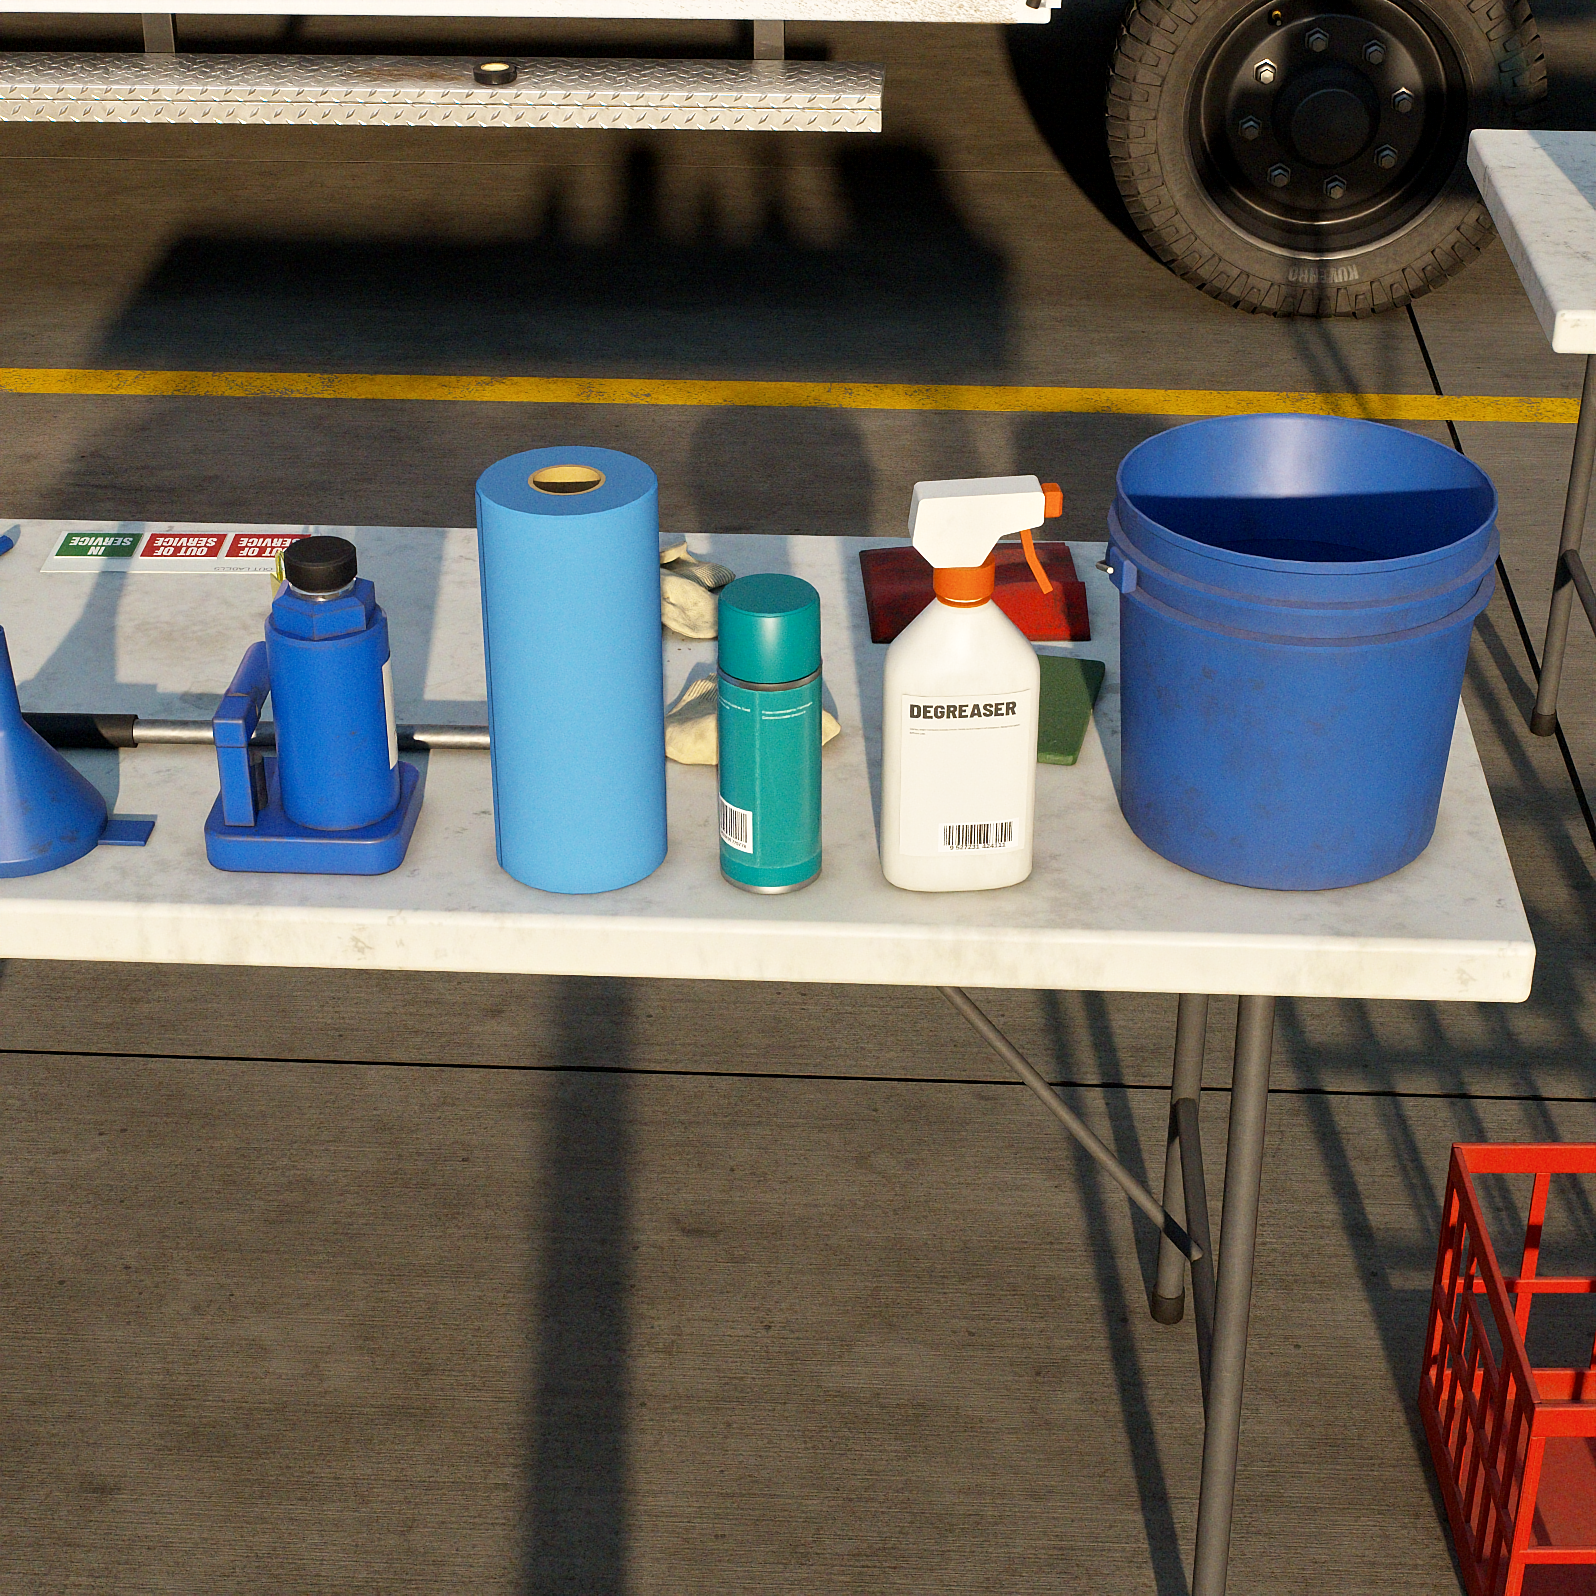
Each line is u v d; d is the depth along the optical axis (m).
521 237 5.293
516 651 1.834
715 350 4.804
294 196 5.500
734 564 2.346
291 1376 2.623
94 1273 2.749
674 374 4.713
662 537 2.391
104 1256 2.771
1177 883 1.921
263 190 5.532
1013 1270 2.751
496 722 1.880
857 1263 2.761
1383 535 1.992
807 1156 2.906
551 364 4.752
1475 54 4.677
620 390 4.653
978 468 4.382
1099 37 6.441
